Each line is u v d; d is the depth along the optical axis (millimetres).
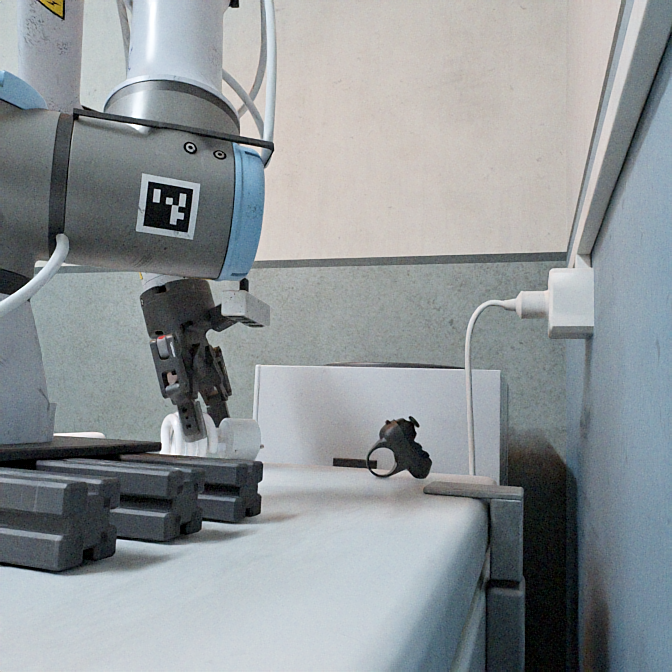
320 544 300
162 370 620
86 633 171
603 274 598
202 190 382
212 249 395
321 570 250
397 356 1285
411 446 610
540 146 1258
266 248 1395
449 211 1292
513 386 1216
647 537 368
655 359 348
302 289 1359
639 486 395
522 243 1244
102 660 154
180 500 292
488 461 806
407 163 1329
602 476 595
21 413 341
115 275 1494
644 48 323
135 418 1432
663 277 328
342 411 866
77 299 1515
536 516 1176
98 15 1602
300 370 890
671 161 311
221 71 455
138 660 155
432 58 1343
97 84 1577
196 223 384
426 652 204
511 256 1247
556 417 1188
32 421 349
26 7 499
